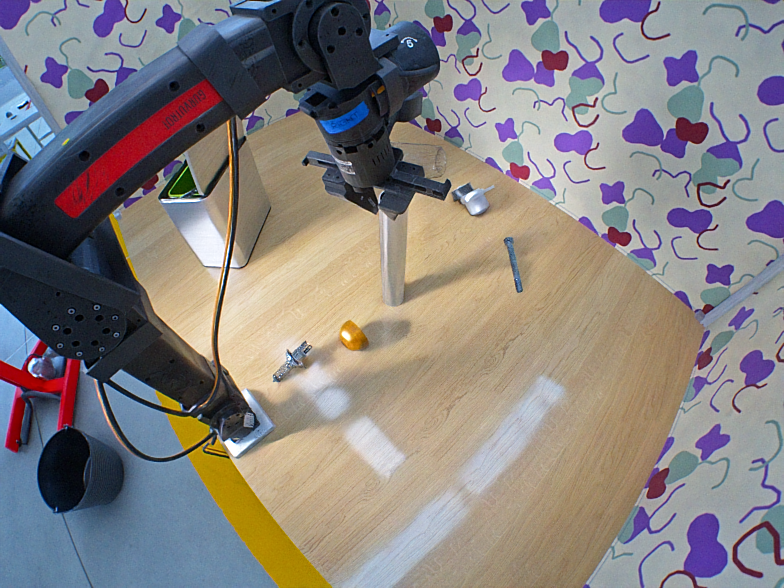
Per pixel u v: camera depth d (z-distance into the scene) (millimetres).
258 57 151
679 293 624
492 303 622
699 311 593
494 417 505
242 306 612
